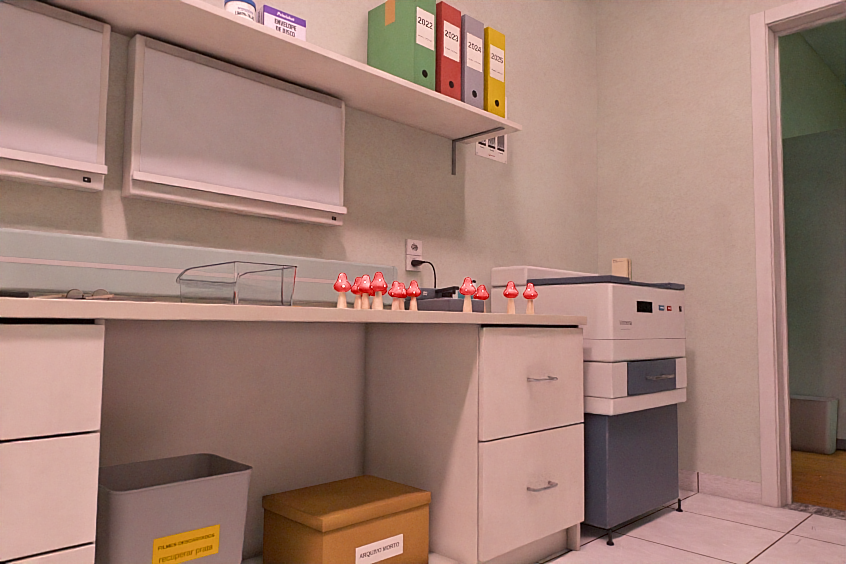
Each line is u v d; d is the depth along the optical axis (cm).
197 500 130.9
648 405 233.2
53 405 99.6
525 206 283.6
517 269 245.8
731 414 276.5
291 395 189.7
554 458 197.6
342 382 203.4
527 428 188.2
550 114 301.1
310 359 195.0
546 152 297.4
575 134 316.5
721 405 279.7
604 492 216.7
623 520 222.6
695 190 293.2
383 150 223.9
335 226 203.5
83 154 147.6
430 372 188.6
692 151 295.2
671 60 304.9
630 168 316.9
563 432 201.8
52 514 98.9
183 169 164.6
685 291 293.9
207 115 170.0
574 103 317.0
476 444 174.5
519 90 284.0
